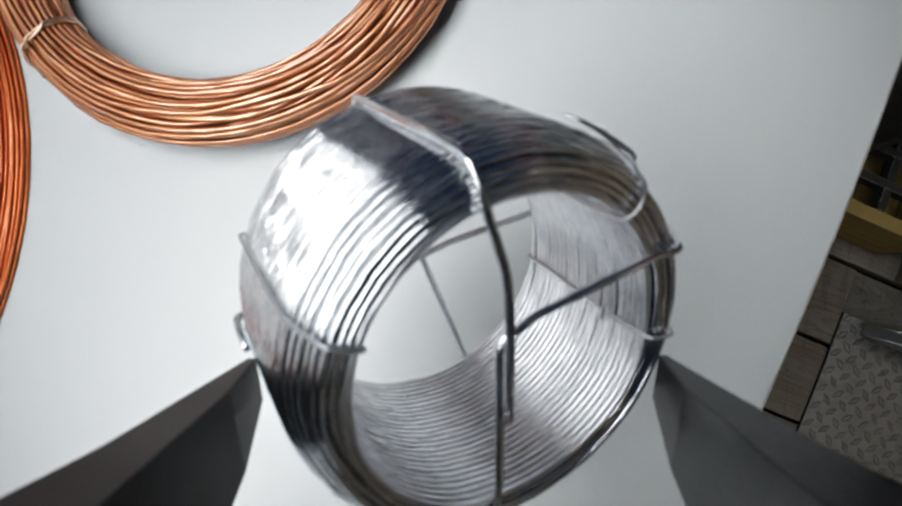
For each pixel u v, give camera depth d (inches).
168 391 8.77
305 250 3.53
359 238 3.37
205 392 4.23
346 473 3.73
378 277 3.32
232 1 8.97
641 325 4.69
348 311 3.33
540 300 5.75
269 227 4.12
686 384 4.29
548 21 8.79
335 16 8.90
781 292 8.51
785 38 8.66
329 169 3.90
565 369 5.27
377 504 3.95
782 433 3.58
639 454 8.49
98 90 8.06
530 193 3.61
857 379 40.92
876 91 8.58
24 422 8.83
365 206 3.45
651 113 8.68
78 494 3.03
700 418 4.05
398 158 3.56
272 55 8.91
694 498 4.17
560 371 5.29
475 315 8.65
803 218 8.54
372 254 3.33
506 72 8.78
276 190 4.28
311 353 3.45
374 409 5.15
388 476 4.18
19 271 8.92
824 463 3.24
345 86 8.09
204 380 8.75
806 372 41.09
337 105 8.25
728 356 8.50
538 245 5.78
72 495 3.02
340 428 3.59
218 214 8.84
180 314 8.80
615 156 4.09
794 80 8.63
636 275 4.60
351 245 3.37
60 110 9.00
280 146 8.85
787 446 3.44
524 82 8.76
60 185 8.95
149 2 9.02
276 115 8.05
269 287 3.83
